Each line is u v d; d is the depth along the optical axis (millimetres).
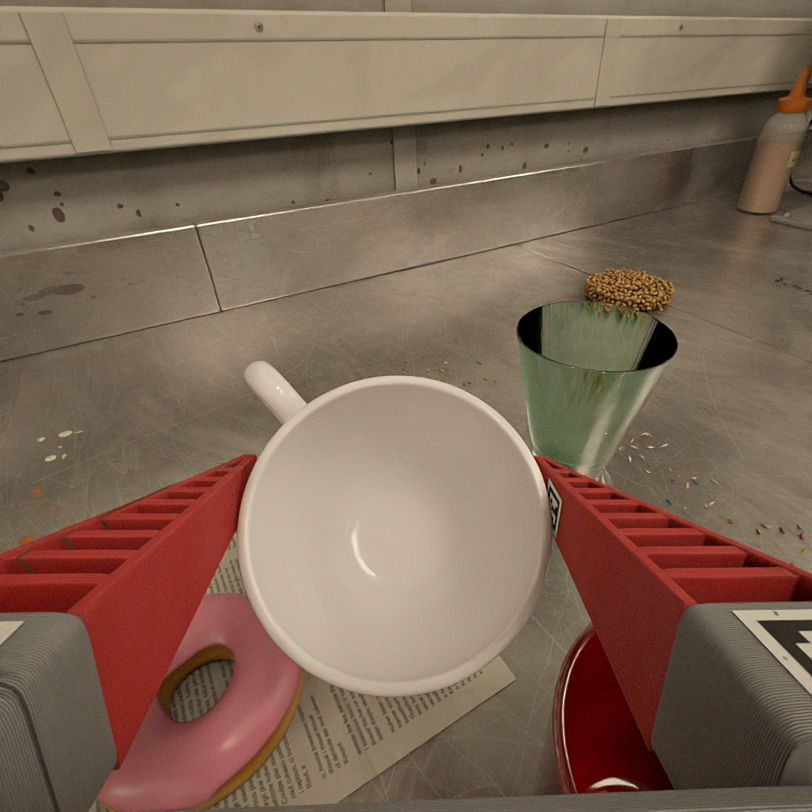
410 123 557
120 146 436
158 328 550
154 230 508
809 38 832
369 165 602
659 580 80
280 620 128
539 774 141
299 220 575
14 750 56
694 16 741
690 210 898
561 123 715
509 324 537
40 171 451
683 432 378
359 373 461
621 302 552
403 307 580
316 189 584
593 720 175
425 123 567
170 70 428
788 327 515
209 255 544
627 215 860
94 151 428
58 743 63
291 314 572
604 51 638
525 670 235
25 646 62
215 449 376
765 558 89
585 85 651
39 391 449
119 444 384
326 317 563
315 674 121
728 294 588
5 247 466
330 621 151
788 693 58
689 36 699
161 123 443
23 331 492
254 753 188
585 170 760
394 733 214
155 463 364
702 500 320
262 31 447
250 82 461
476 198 684
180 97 440
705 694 68
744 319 532
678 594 76
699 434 375
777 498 320
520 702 223
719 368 452
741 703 61
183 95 441
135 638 82
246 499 132
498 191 697
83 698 68
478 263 696
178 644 98
